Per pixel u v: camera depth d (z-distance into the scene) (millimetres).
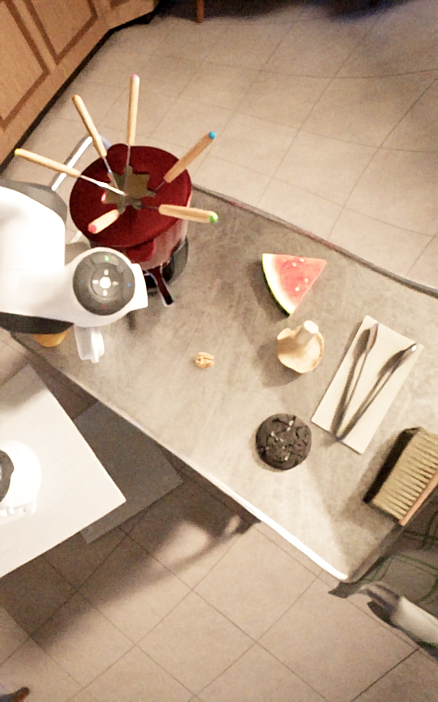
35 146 1960
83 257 355
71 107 1890
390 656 822
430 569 324
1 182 340
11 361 1759
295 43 1286
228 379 550
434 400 382
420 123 1019
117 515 1367
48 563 1475
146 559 1288
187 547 1225
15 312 404
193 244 616
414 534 375
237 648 1040
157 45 1675
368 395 428
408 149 1021
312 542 435
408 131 1030
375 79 1110
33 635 1434
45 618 1427
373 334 417
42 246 391
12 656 1455
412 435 376
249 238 565
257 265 552
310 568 987
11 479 627
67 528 658
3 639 1495
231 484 518
